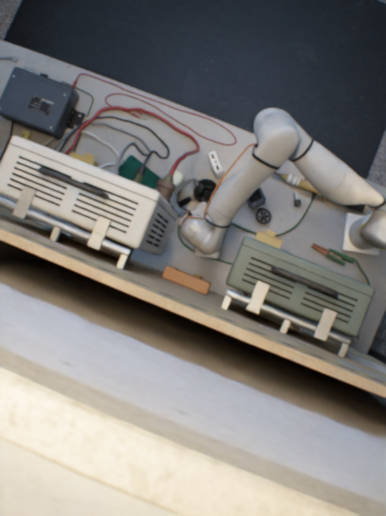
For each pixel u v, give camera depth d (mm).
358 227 1832
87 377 623
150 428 387
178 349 1059
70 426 374
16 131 2067
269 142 1445
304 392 1147
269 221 2006
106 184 1215
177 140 2042
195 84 2846
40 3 2889
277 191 2024
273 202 2024
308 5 2832
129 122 2047
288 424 791
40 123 1950
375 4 2819
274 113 1472
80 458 374
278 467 412
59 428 375
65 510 320
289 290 1264
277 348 941
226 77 2841
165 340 1103
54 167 1220
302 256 2016
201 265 2030
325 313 1253
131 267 1426
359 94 2813
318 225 2016
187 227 1619
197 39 2851
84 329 884
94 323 972
